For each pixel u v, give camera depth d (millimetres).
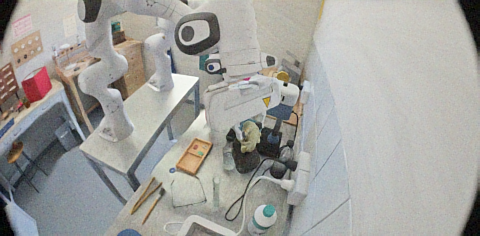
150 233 472
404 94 150
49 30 1006
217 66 841
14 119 661
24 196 776
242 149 424
